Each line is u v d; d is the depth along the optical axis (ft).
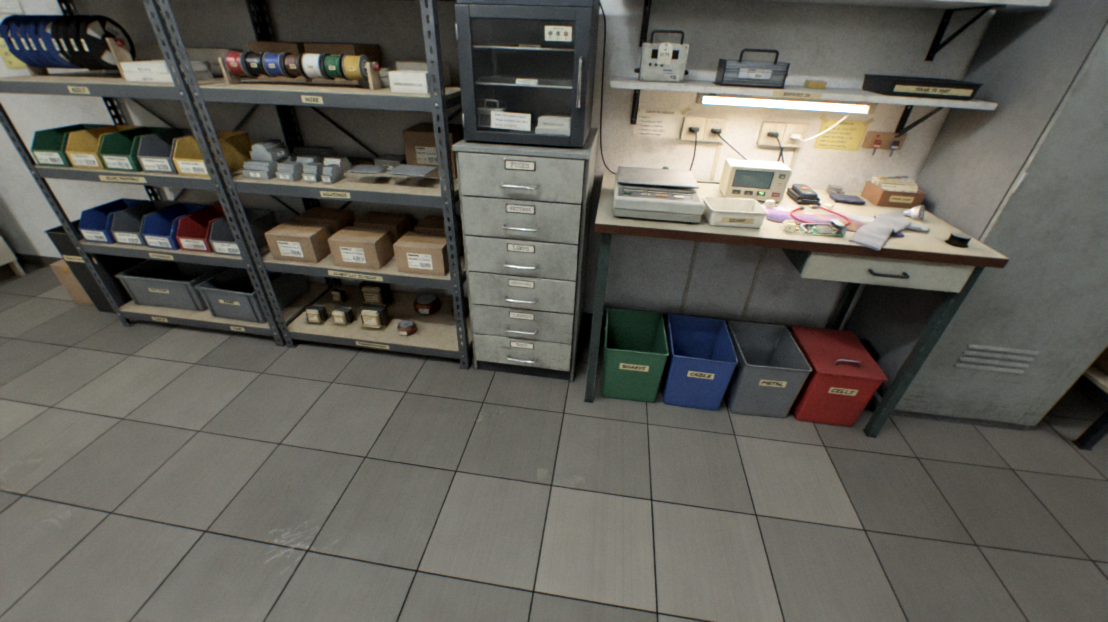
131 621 3.508
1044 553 4.227
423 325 6.710
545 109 5.429
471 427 5.422
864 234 4.268
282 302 6.919
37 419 5.274
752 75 4.552
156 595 3.682
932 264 4.121
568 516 4.448
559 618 3.654
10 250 8.003
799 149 5.521
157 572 3.840
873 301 6.067
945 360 5.166
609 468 4.965
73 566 3.848
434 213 6.765
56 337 6.676
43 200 7.766
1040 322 4.737
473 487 4.700
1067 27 3.690
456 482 4.746
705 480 4.864
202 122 4.953
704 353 6.417
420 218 6.848
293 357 6.461
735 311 6.916
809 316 6.771
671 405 5.858
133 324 7.015
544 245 5.031
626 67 5.316
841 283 6.402
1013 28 4.229
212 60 5.548
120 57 5.125
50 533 4.090
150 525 4.204
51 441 5.005
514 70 5.242
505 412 5.655
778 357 6.078
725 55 5.097
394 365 6.381
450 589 3.821
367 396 5.821
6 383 5.790
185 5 5.651
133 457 4.865
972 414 5.526
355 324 6.675
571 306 5.430
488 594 3.797
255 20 5.632
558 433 5.383
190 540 4.097
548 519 4.414
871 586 3.937
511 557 4.077
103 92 4.870
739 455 5.182
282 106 6.036
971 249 4.113
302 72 4.705
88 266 6.379
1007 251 4.388
